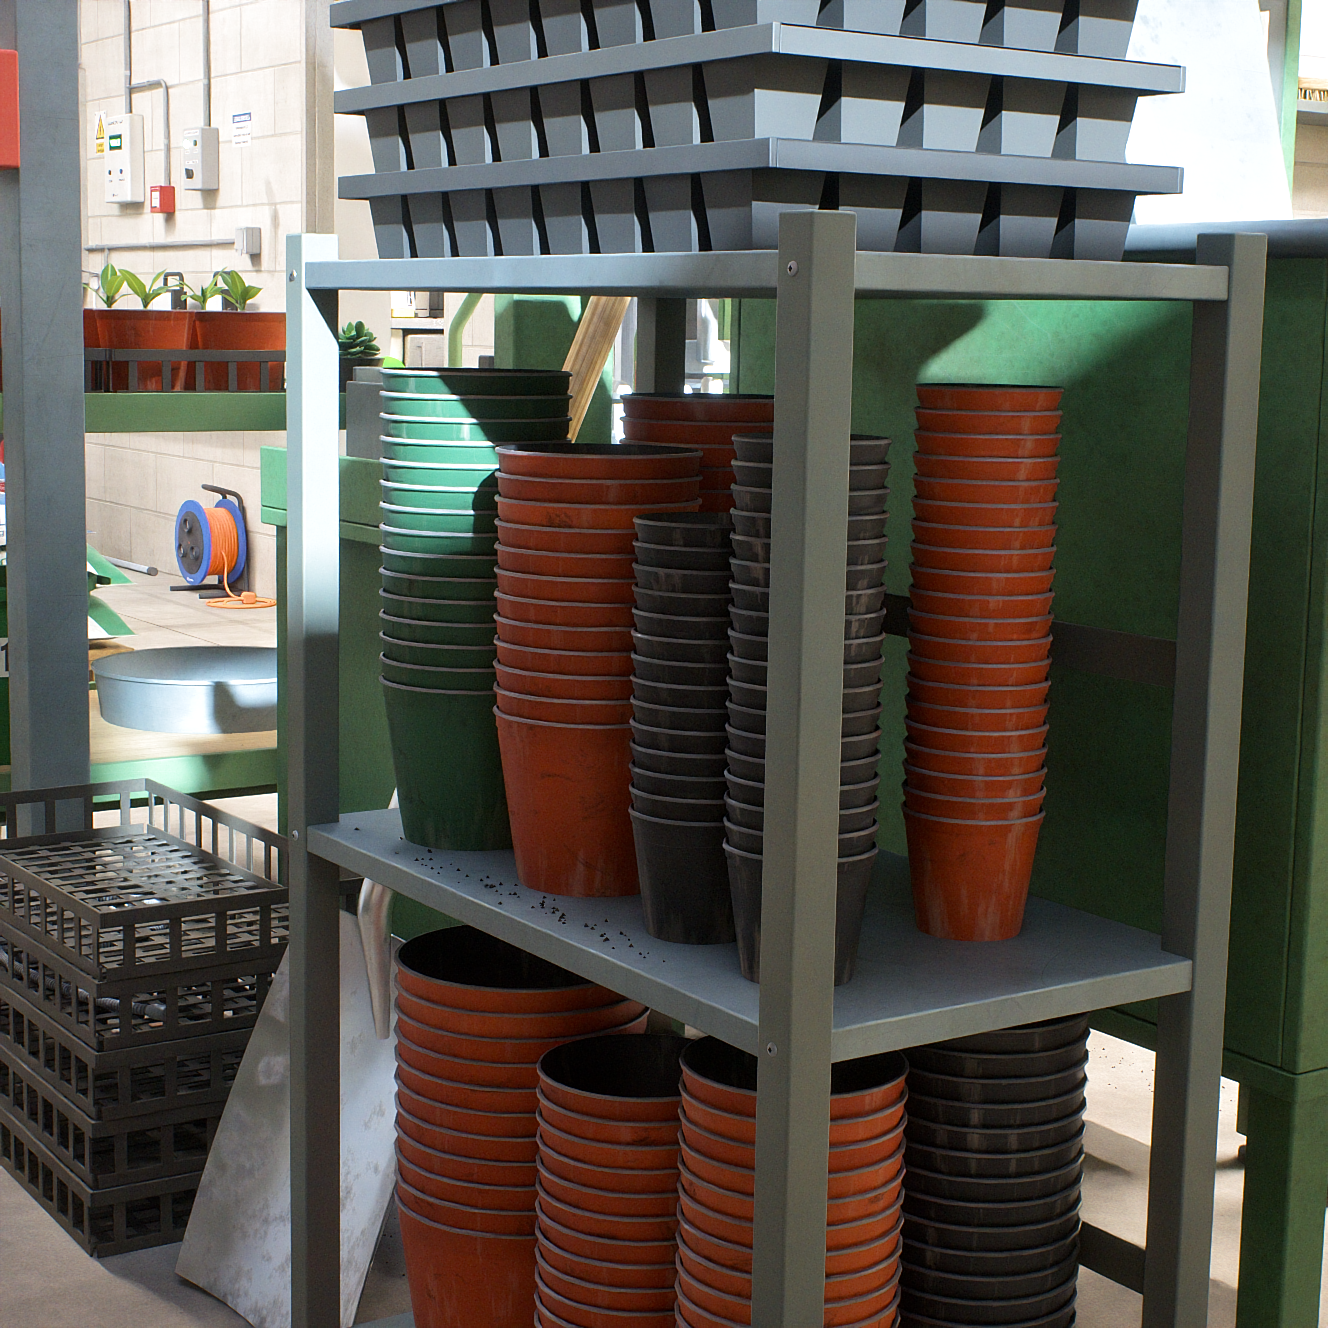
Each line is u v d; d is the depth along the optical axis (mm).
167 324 3205
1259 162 2087
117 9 8322
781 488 1234
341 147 7444
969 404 1412
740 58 1279
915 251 1359
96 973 2263
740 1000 1330
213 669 3816
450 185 1541
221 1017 2332
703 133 1334
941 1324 1465
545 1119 1540
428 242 1602
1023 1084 1442
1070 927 1506
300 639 1744
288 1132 2207
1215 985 1445
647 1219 1499
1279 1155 1531
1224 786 1426
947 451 1424
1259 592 1500
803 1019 1264
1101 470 1611
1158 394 1562
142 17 8134
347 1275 2055
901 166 1295
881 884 1612
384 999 2119
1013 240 1391
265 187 7385
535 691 1536
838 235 1208
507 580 1547
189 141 7699
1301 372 1460
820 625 1235
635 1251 1504
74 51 2871
